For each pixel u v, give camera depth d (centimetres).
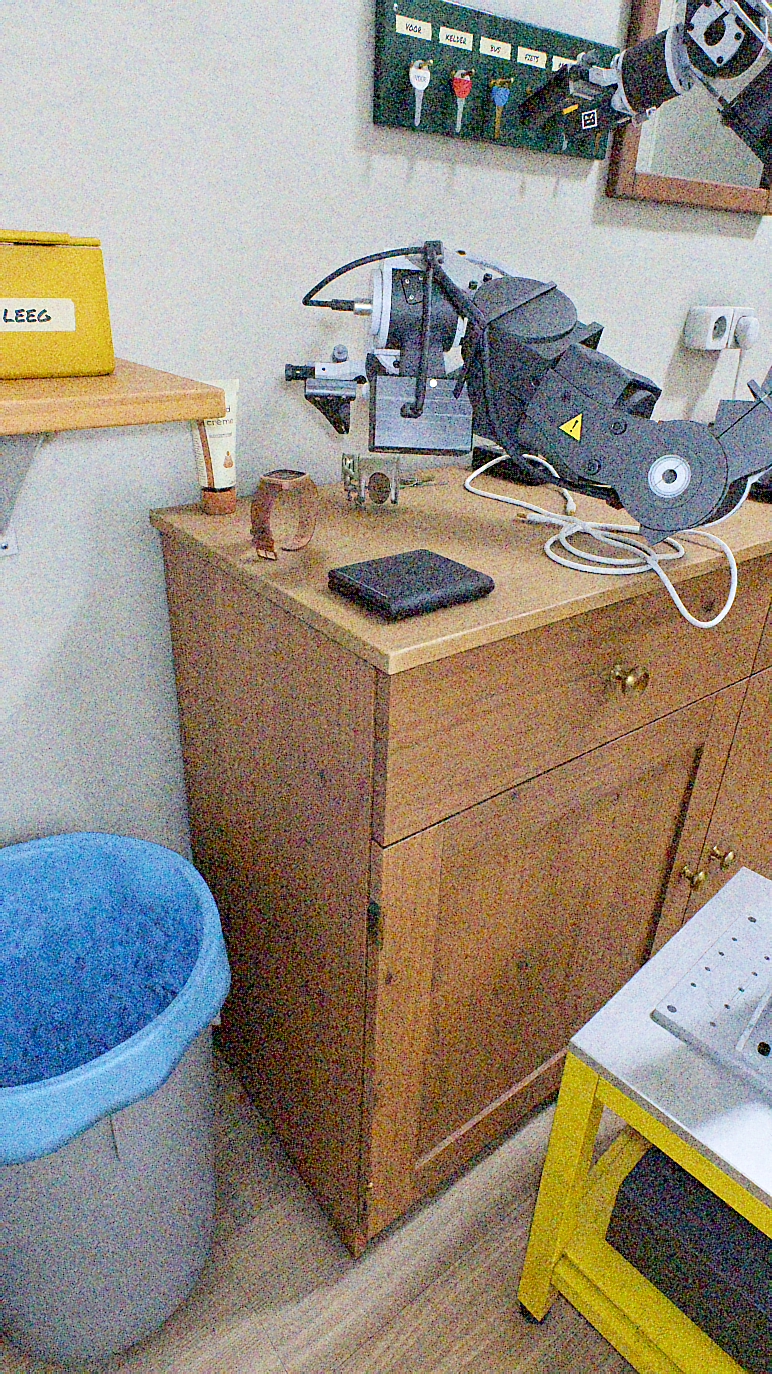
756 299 143.2
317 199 87.1
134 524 88.6
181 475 89.7
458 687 65.8
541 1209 85.9
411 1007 80.9
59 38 68.1
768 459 41.4
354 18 82.2
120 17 70.1
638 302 124.6
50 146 70.6
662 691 87.5
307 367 63.4
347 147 86.9
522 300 47.7
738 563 86.8
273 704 77.5
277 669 74.9
